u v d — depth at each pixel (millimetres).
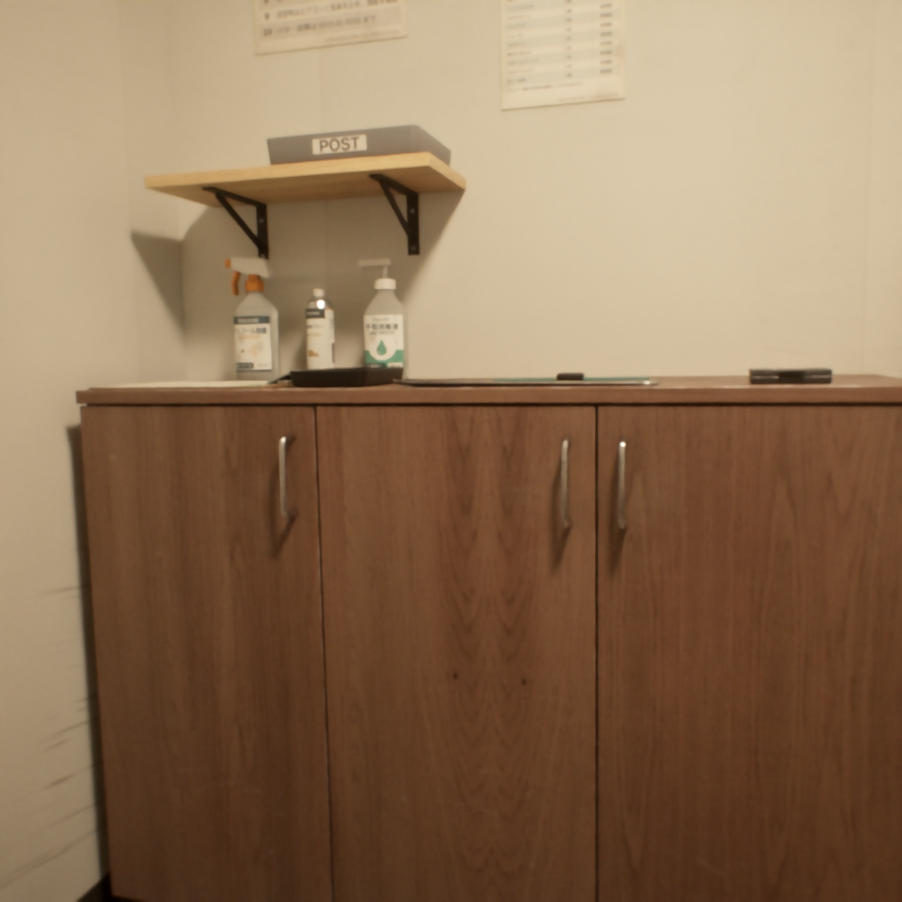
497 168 1506
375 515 1231
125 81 1523
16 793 1298
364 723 1273
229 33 1612
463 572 1205
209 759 1353
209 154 1651
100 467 1347
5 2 1259
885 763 1082
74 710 1417
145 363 1588
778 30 1363
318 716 1292
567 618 1172
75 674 1419
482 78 1496
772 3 1361
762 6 1366
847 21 1336
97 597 1376
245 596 1303
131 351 1548
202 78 1637
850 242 1369
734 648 1116
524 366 1533
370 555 1240
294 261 1629
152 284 1605
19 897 1306
